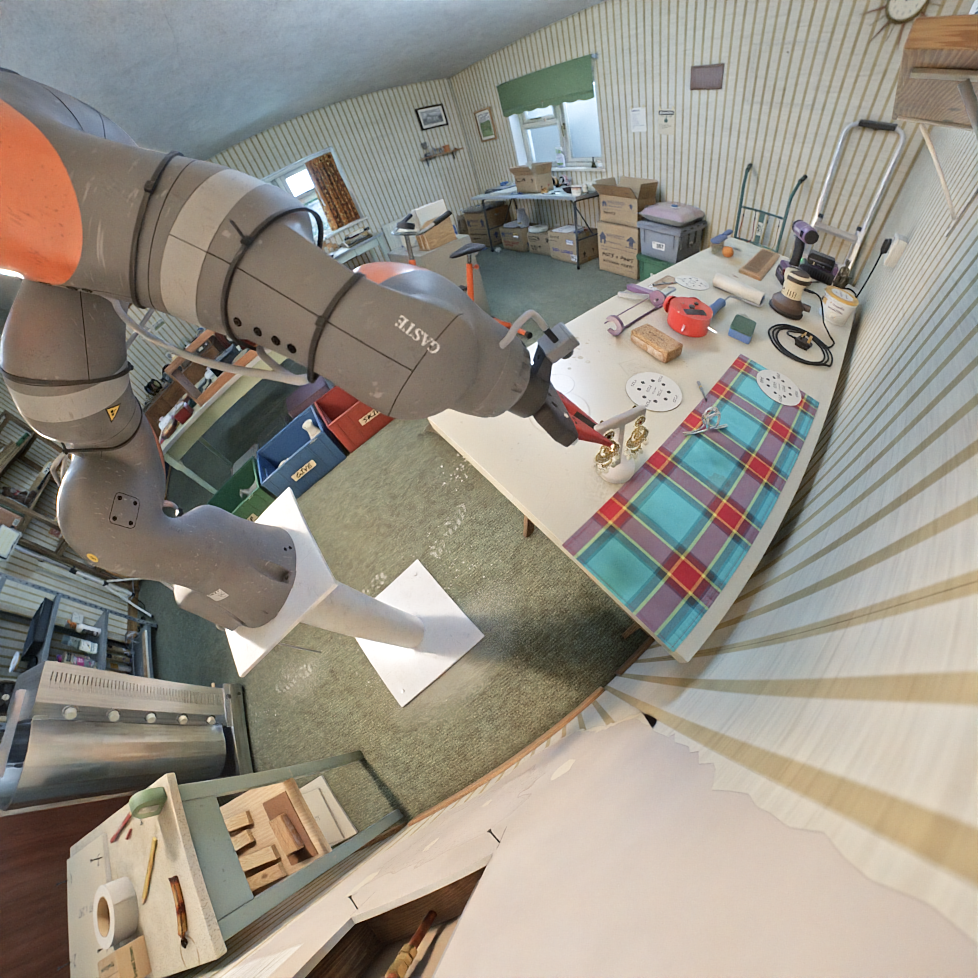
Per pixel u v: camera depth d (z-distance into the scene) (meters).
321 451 1.742
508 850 0.250
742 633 0.336
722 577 0.397
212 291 0.147
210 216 0.116
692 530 0.447
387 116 2.018
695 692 0.321
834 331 0.592
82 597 1.237
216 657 1.347
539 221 3.130
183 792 0.333
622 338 0.719
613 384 0.642
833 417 0.519
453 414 0.695
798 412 0.495
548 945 0.083
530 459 0.587
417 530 1.507
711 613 0.377
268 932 0.215
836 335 0.583
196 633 1.463
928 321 0.177
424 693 1.106
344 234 2.815
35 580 0.917
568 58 1.233
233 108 0.930
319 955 0.138
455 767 0.925
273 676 1.240
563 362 0.710
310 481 1.812
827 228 0.992
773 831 0.071
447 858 0.314
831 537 0.253
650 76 1.053
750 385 0.560
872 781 0.050
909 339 0.222
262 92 0.934
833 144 0.671
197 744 0.806
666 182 1.720
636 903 0.085
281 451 1.893
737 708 0.204
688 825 0.121
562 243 2.627
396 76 1.539
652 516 0.476
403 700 1.091
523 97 1.748
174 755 0.680
